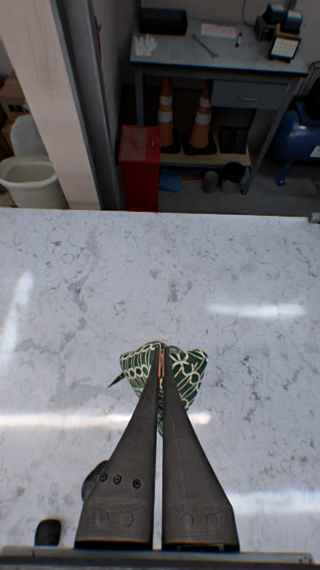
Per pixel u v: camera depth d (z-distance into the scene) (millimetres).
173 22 1426
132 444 124
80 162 918
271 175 2171
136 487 108
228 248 807
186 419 137
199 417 594
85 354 642
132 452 121
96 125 849
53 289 713
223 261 785
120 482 110
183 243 806
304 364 661
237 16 1480
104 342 657
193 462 117
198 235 823
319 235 850
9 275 725
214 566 83
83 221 822
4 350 635
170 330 681
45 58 641
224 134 1970
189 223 842
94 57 639
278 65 1289
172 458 119
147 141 1455
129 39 1574
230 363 652
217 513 101
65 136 828
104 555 96
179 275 755
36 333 658
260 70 1270
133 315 693
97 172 992
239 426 590
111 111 1365
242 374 642
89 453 552
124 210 1383
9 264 740
